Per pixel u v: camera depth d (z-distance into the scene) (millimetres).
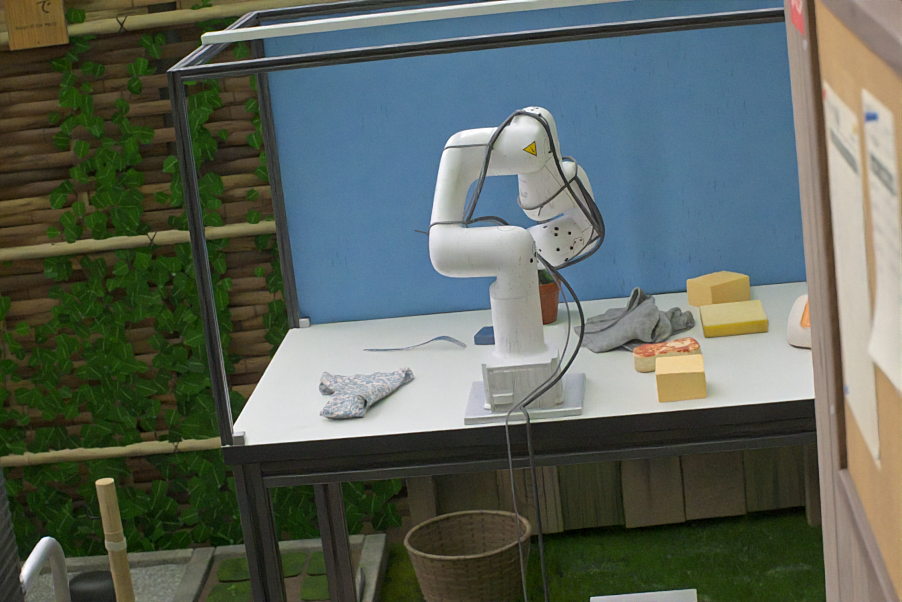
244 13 4953
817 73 1850
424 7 3860
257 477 3381
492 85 3885
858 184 1658
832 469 2326
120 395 5224
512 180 3932
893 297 1521
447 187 3397
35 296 5206
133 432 5255
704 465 5086
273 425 3442
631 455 3312
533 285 3332
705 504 5112
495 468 3339
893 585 1667
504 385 3322
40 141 5089
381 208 3965
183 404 5221
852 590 2215
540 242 3591
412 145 3933
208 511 5292
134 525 5319
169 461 5269
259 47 3881
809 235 2338
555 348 3374
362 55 3177
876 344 1591
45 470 5290
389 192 3957
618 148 3894
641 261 3947
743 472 5100
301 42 3899
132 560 5230
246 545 3415
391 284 4003
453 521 5156
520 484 5123
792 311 3525
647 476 5102
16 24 4969
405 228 3974
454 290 4000
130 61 5027
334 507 4070
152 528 5314
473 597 4789
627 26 3124
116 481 5286
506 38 3145
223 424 3356
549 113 3507
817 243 2260
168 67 5024
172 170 5069
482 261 3318
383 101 3912
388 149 3935
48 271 5154
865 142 1593
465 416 3328
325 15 3879
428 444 3328
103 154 5068
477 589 4780
